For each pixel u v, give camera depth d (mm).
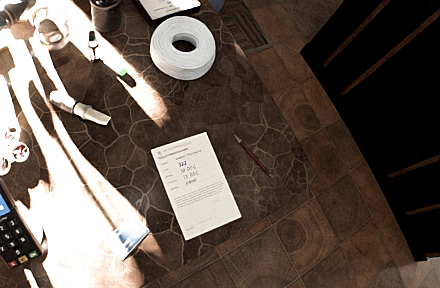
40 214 579
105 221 612
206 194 686
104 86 710
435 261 1746
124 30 776
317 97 1901
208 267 1395
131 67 744
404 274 1648
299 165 773
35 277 534
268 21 2020
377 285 1577
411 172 1572
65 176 619
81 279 559
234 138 751
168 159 690
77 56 717
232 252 1448
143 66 754
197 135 727
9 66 661
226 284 1388
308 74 1947
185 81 769
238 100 790
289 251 1519
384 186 1769
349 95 1799
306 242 1559
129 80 731
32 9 675
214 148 729
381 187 1795
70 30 736
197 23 769
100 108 690
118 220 620
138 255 607
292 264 1500
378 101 1584
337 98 1864
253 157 738
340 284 1525
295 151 783
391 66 1415
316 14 2193
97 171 642
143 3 814
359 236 1652
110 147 666
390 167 1674
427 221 1554
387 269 1628
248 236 1494
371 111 1691
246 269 1435
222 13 1938
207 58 743
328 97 1927
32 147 619
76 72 703
